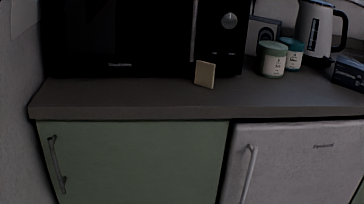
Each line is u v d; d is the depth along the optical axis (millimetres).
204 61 658
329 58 868
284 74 804
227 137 717
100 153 646
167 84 683
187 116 604
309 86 740
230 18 631
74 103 572
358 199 922
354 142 743
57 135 608
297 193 806
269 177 750
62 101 576
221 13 643
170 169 694
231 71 720
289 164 737
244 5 641
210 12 640
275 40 877
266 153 705
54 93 606
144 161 672
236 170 719
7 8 411
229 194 760
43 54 686
